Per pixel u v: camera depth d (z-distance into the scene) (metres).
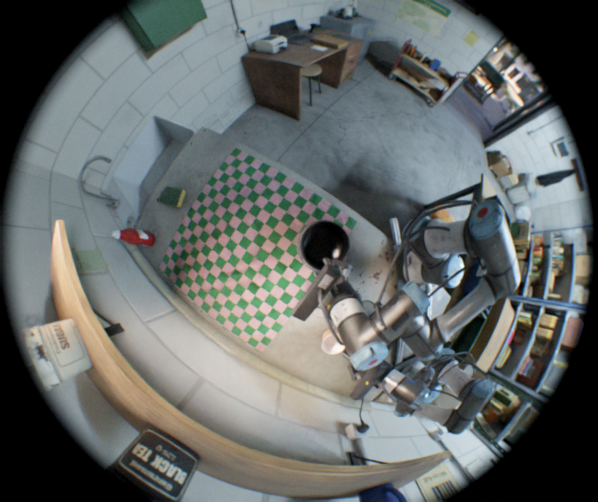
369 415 0.479
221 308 0.576
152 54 0.287
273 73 0.975
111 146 0.530
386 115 1.550
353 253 0.583
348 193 1.503
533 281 0.767
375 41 1.193
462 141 1.545
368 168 1.514
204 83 0.839
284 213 0.589
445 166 1.519
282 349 0.569
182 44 0.373
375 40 1.171
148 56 0.279
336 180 1.509
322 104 1.555
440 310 0.568
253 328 0.572
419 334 0.232
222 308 0.576
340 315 0.325
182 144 0.974
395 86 1.586
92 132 0.325
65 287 0.084
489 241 0.149
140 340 0.288
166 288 0.549
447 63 0.780
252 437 0.223
